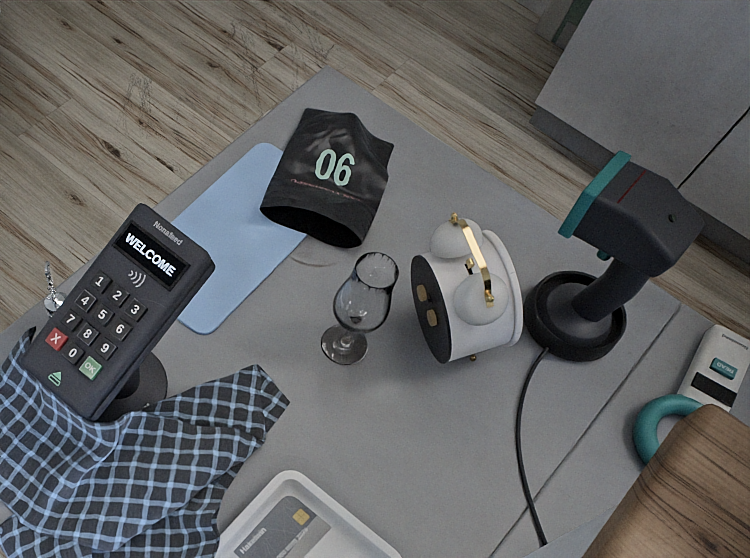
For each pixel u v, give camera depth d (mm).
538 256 826
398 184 852
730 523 345
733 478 354
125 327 598
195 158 1807
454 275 669
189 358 749
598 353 763
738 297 1759
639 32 1548
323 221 819
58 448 680
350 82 907
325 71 911
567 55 1679
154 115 1849
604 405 762
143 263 599
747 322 1734
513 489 719
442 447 731
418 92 1939
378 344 770
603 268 826
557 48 2036
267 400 732
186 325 760
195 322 760
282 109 883
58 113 1831
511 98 1953
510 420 747
